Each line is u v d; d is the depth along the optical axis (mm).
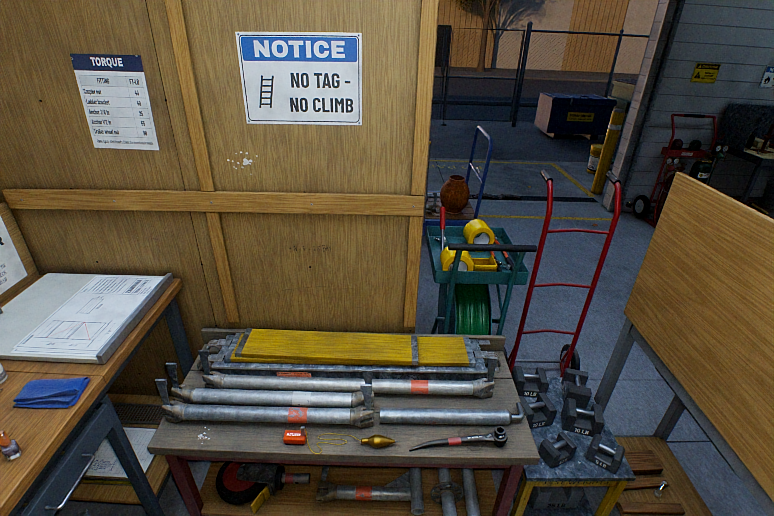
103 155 1299
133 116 1236
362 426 1302
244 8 1093
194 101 1202
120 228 1429
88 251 1477
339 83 1185
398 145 1273
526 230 4091
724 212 1028
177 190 1356
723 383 1015
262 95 1204
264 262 1490
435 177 5499
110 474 1463
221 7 1092
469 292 1928
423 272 3349
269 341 1505
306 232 1427
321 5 1088
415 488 1514
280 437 1275
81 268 1514
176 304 1549
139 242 1456
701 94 3944
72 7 1090
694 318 1125
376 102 1211
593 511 1675
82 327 1226
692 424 2060
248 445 1247
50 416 965
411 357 1446
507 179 5490
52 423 947
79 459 1011
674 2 3562
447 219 3563
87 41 1133
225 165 1312
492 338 1608
